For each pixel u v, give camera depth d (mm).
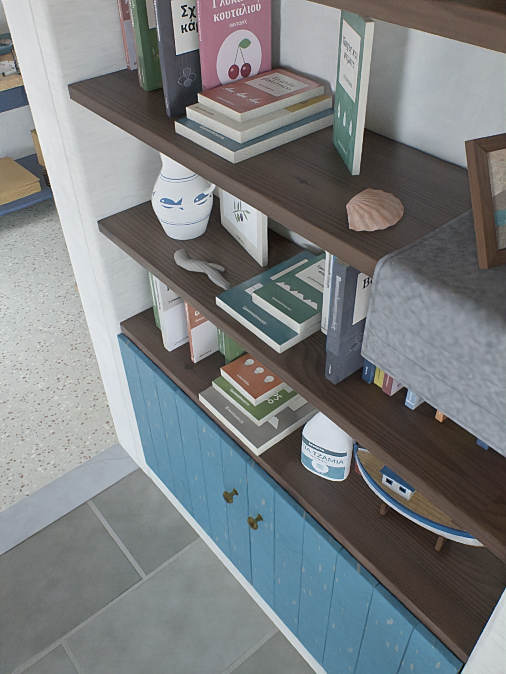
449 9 550
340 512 1233
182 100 1121
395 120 1016
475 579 1123
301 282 1200
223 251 1365
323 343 1133
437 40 894
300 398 1430
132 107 1163
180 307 1538
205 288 1266
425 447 951
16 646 1755
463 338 703
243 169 965
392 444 957
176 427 1651
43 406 2435
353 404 1021
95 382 2526
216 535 1810
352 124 905
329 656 1510
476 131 910
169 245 1388
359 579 1182
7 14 1316
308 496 1263
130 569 1919
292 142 1032
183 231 1376
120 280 1618
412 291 736
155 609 1823
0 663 1721
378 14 610
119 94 1214
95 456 2246
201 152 1013
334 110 991
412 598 1100
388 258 765
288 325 1137
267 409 1382
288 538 1375
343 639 1387
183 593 1857
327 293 1089
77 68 1261
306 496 1263
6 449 2280
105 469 2202
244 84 1086
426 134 981
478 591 1106
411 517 1153
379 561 1154
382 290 774
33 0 1181
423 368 777
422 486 910
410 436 968
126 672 1695
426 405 1015
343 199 888
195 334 1506
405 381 815
